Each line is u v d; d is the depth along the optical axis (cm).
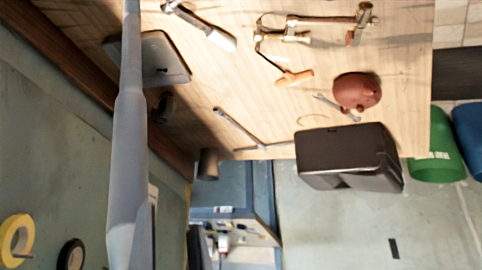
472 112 284.6
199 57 99.7
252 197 265.5
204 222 263.5
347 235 297.3
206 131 133.5
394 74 98.3
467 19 224.7
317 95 109.3
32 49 90.2
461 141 286.5
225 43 88.8
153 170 131.5
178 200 139.8
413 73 97.3
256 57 97.7
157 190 127.3
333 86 100.1
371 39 88.6
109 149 107.2
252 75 104.2
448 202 290.1
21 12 84.5
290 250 303.4
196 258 15.3
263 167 340.1
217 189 342.9
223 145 141.3
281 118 121.7
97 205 99.5
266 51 95.4
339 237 298.1
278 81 103.6
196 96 115.5
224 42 88.7
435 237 282.4
